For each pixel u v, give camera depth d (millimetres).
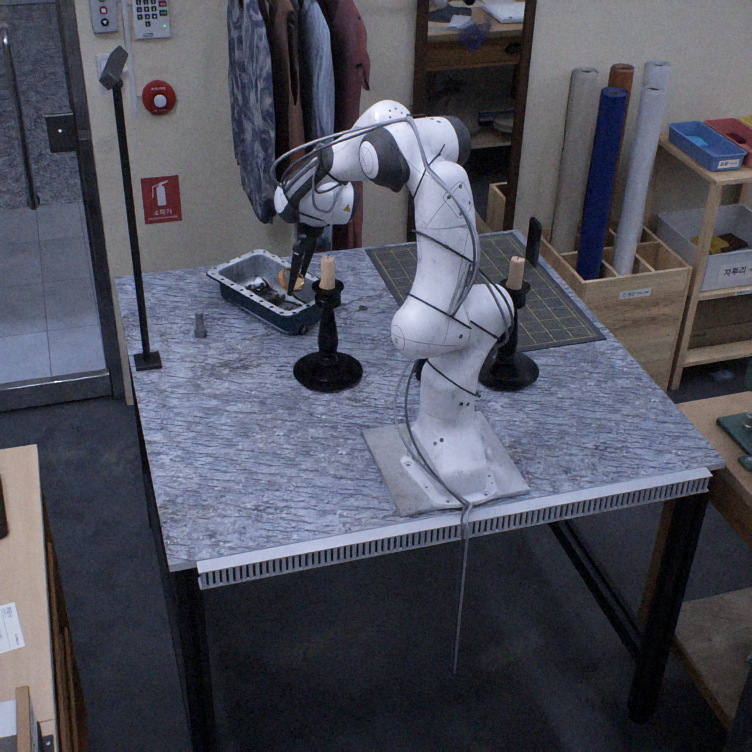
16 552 1905
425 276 1947
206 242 3547
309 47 2878
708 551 3245
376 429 2284
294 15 2780
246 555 1979
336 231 3247
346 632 2944
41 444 3607
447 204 1888
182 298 2752
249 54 2812
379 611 3011
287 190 2226
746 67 3800
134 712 2707
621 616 2715
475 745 2647
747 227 4016
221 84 3274
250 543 2002
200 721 2223
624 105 3320
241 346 2569
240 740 2644
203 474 2166
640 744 2661
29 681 1668
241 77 3011
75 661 2489
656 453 2257
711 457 2250
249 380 2449
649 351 3814
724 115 3883
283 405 2371
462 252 1923
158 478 2153
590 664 2869
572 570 3164
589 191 3495
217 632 2933
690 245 3765
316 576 3120
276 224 3588
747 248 4031
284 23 2781
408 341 1945
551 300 2781
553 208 3883
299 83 2828
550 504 2118
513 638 2939
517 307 2365
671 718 2728
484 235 3085
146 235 3471
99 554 3176
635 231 3600
